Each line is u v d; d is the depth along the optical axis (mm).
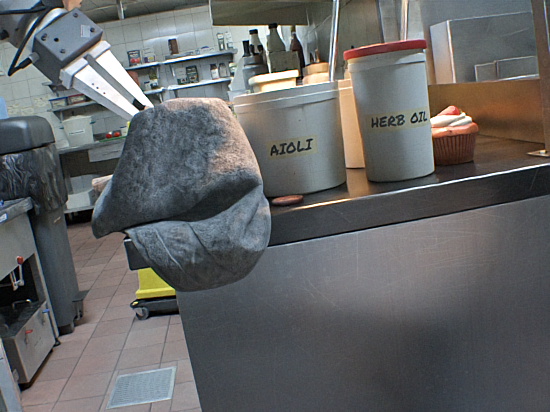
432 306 642
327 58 2248
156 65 5881
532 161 646
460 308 645
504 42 1189
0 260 2109
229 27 6050
